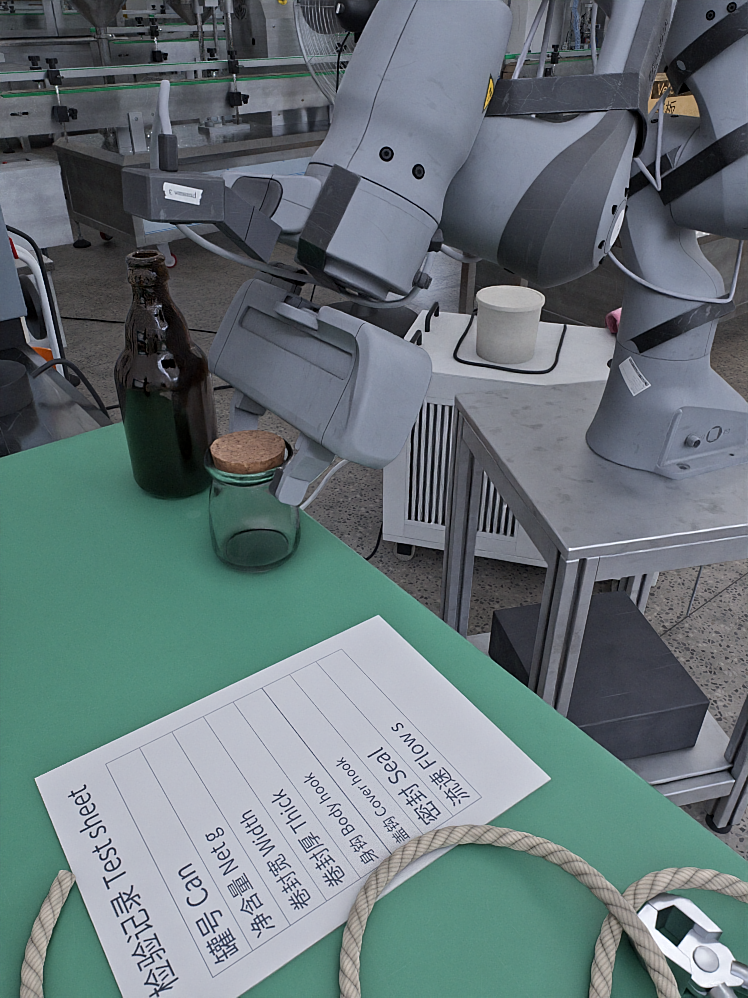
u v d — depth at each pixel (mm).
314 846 356
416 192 449
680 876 318
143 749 401
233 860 350
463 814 371
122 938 321
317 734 410
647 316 893
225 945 319
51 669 449
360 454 428
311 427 451
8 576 520
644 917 313
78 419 881
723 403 953
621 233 891
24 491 607
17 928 326
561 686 953
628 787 385
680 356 902
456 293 3463
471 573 1295
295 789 381
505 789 382
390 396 426
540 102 501
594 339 1671
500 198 498
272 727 413
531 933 325
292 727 413
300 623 483
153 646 465
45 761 396
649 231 864
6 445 830
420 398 440
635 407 947
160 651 462
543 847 339
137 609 493
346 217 444
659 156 815
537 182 485
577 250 499
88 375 2703
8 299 1019
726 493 925
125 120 3385
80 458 650
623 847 358
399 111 434
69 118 3230
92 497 601
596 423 1010
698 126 806
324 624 482
